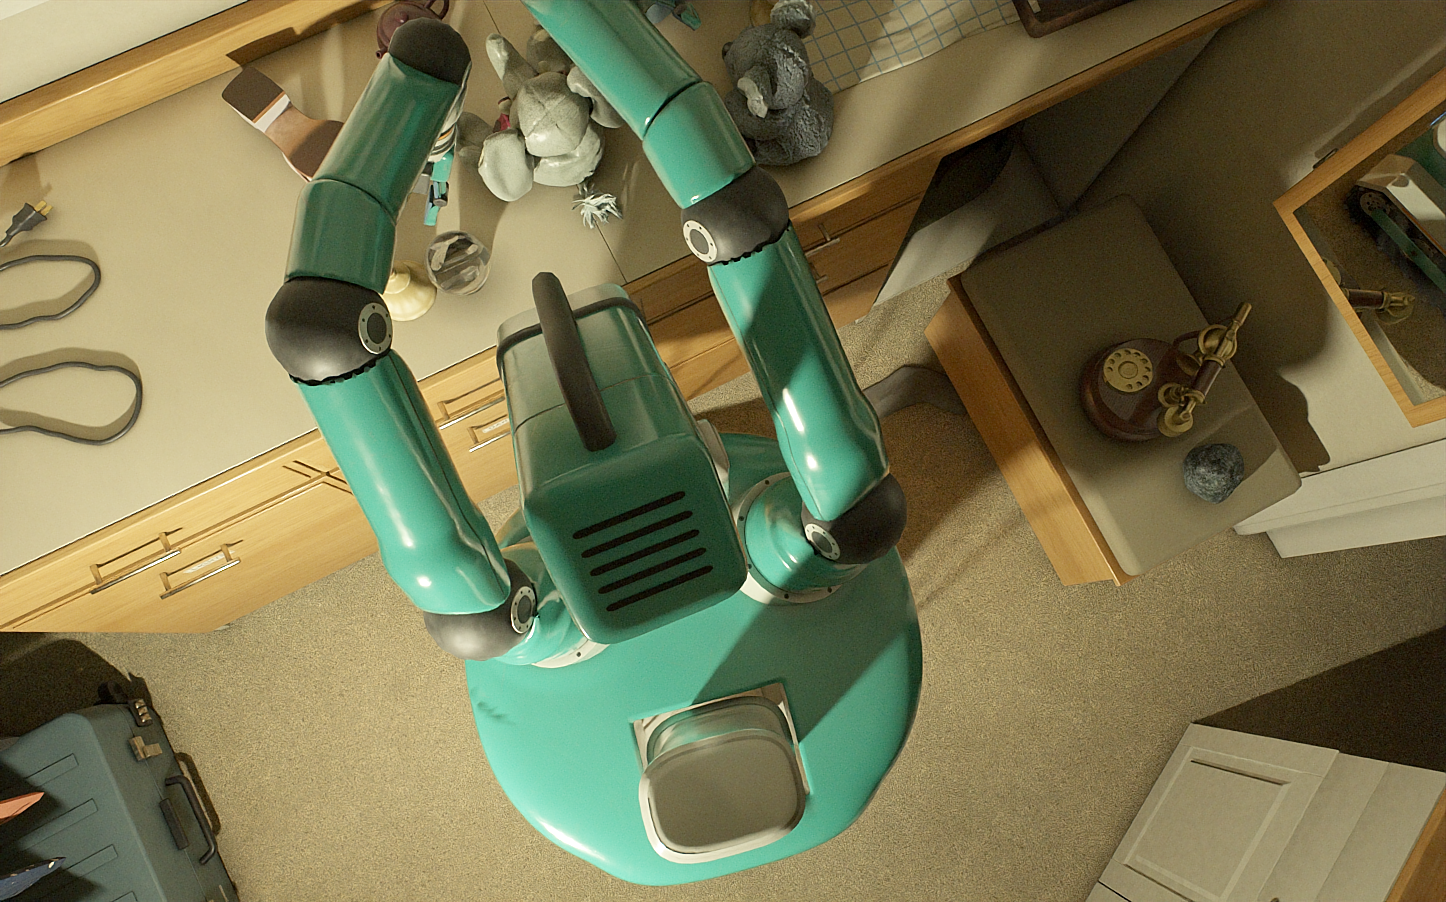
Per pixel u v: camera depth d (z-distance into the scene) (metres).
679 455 0.398
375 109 0.829
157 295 1.288
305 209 0.780
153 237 1.301
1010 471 2.070
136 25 1.244
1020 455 1.976
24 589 1.303
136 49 1.271
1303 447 1.855
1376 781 1.486
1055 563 2.072
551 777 1.146
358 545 1.902
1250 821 1.705
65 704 2.057
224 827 2.024
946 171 1.867
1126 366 1.671
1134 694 2.122
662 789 0.842
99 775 1.816
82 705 2.058
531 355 0.497
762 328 0.882
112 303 1.285
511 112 1.166
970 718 2.104
